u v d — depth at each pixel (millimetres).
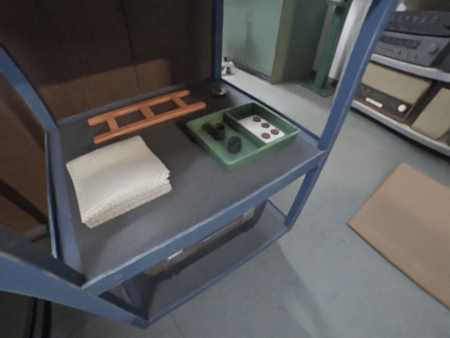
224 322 611
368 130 1488
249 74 2128
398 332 599
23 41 427
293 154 453
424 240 826
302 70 2106
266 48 1784
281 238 843
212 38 622
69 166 338
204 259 612
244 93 648
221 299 665
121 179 337
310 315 629
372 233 843
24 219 662
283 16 1535
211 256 620
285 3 1467
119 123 513
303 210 947
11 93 462
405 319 624
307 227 883
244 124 518
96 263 264
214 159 427
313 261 771
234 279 718
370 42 294
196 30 652
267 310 641
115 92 621
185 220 326
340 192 1032
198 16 624
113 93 619
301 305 653
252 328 600
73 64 502
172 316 614
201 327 597
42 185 635
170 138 474
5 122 486
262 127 513
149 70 646
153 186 339
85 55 507
